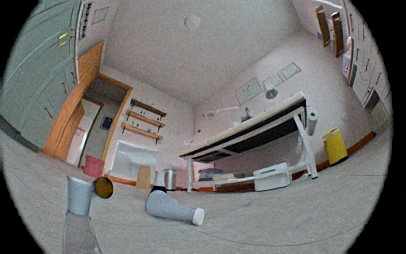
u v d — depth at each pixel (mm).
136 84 2449
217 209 352
